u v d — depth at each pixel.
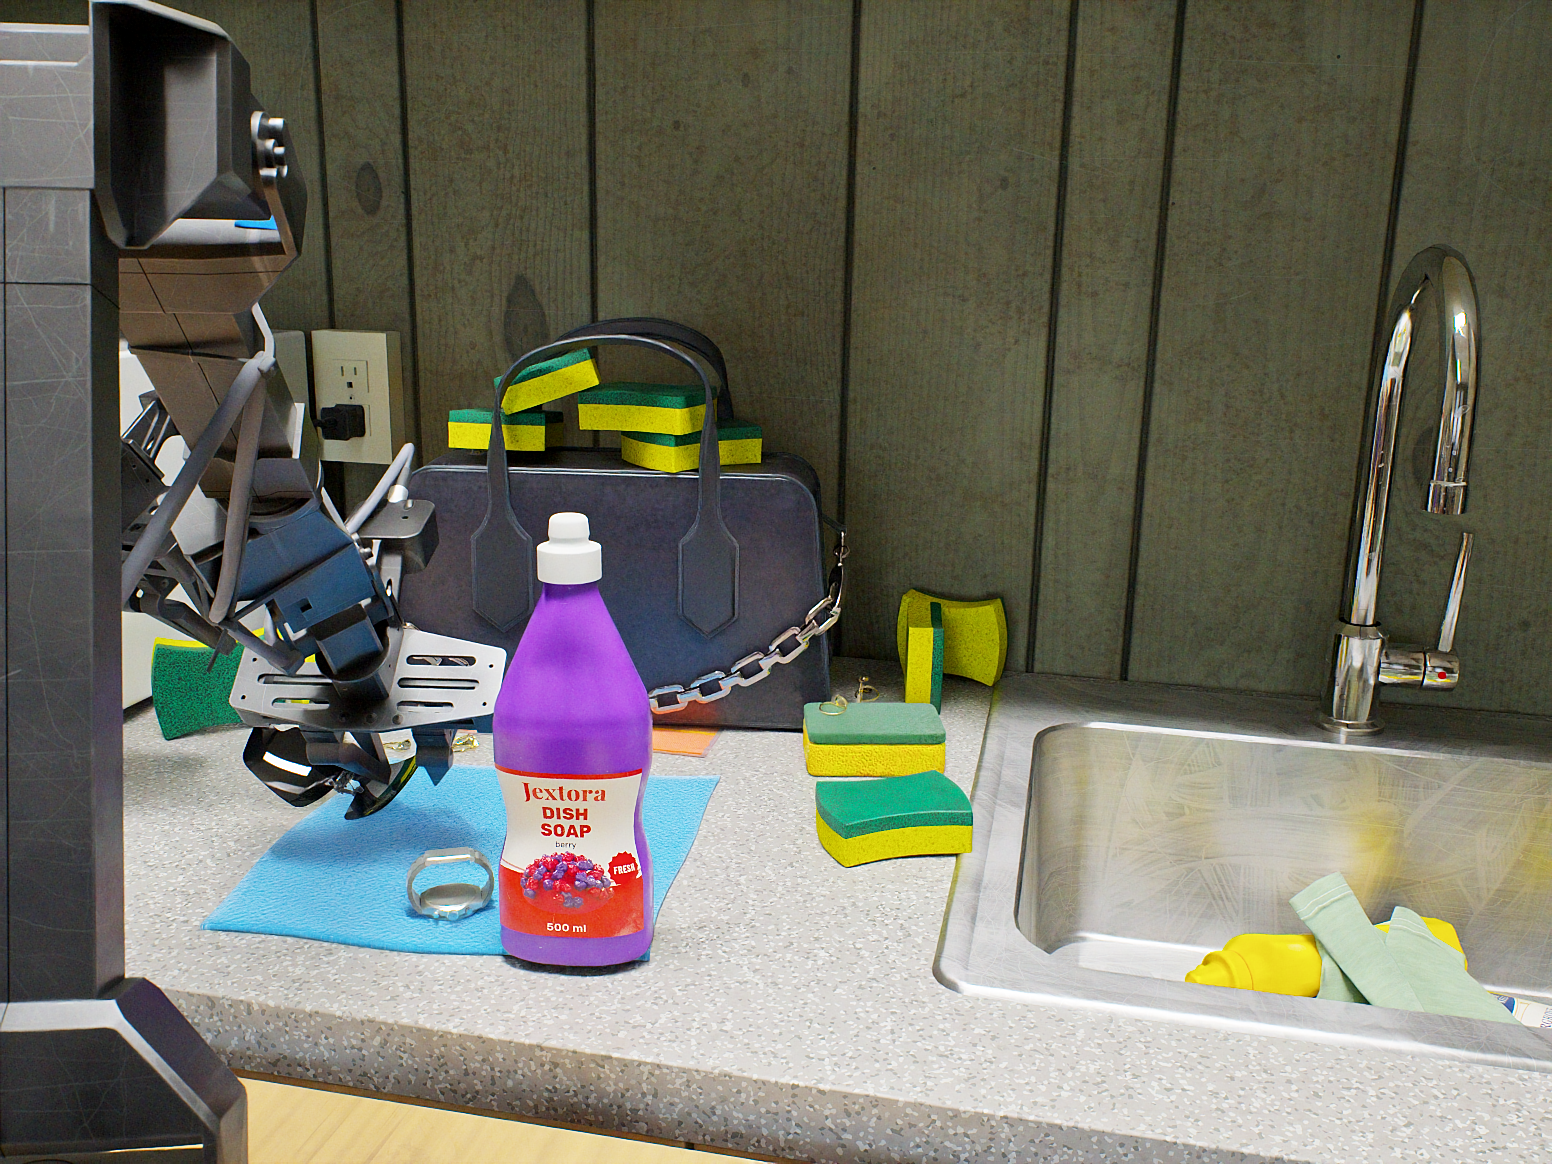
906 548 1.177
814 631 0.985
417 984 0.673
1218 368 1.086
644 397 0.969
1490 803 0.995
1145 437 1.116
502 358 1.217
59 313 0.347
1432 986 0.872
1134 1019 0.655
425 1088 0.647
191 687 0.980
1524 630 1.082
